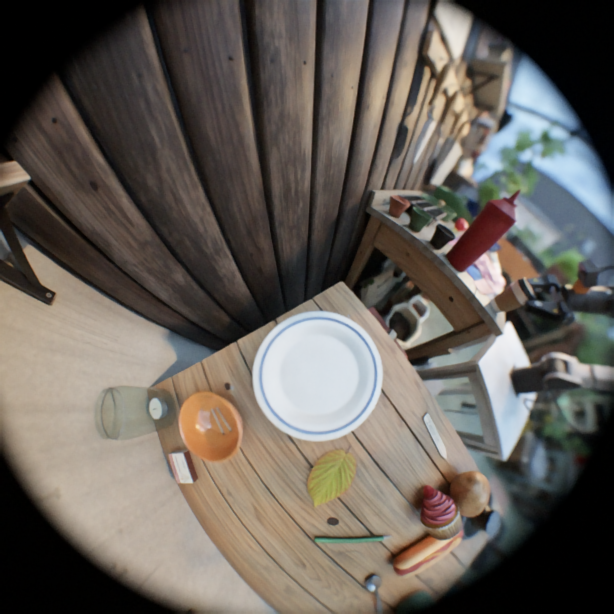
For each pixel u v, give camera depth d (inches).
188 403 5.19
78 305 3.16
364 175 11.10
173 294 9.94
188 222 6.95
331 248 19.96
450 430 4.54
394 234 14.62
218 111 3.03
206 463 4.42
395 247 15.47
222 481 3.90
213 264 10.71
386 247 16.77
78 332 2.83
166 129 2.48
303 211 11.80
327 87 3.43
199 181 5.71
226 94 2.49
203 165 5.05
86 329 3.41
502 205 3.37
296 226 12.79
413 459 4.17
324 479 4.21
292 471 4.65
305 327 8.79
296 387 7.21
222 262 11.21
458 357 30.61
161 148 2.99
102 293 5.33
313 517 2.82
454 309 10.87
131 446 2.71
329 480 4.20
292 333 8.61
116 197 3.02
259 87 2.77
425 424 5.24
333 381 7.34
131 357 6.36
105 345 4.49
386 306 37.59
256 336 9.06
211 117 3.14
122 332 6.40
